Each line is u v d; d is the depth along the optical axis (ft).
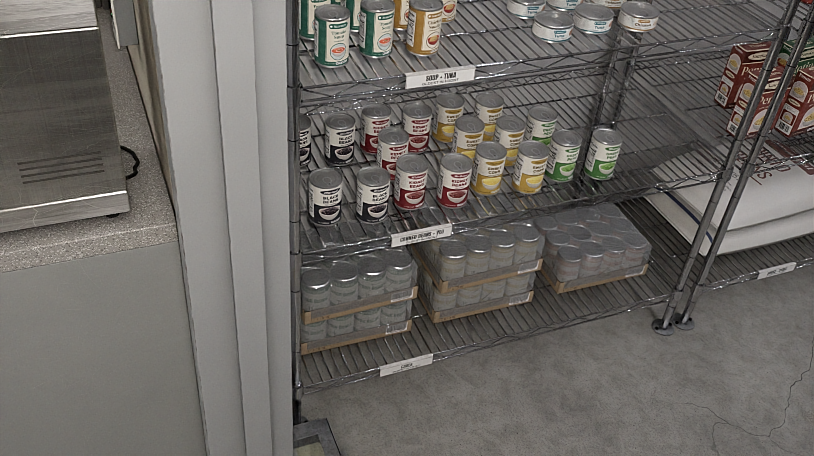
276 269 4.275
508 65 8.032
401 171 6.055
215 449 5.018
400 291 6.925
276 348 4.656
